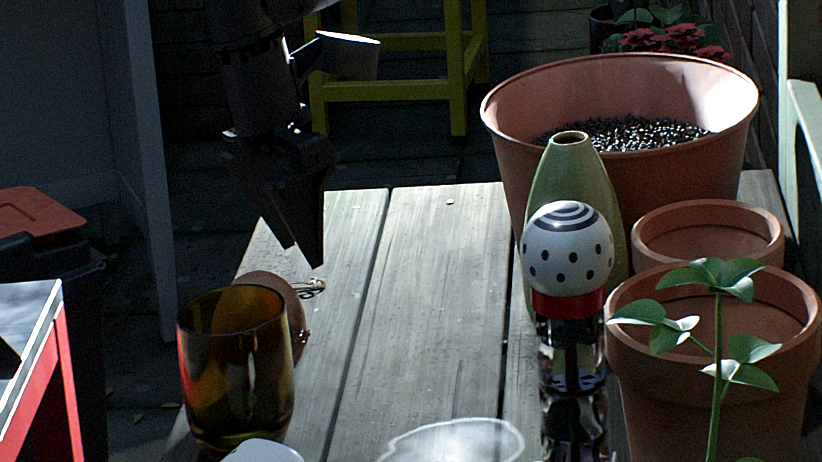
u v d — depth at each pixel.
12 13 3.467
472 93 4.721
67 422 1.441
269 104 1.320
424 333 1.297
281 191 1.316
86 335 2.592
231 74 1.318
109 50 3.497
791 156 1.420
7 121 3.516
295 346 1.200
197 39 4.484
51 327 1.405
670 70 1.469
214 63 4.499
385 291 1.372
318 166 1.297
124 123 3.473
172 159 4.462
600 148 1.414
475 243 1.443
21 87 3.511
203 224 4.033
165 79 4.529
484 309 1.326
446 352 1.266
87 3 3.526
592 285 0.895
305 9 1.330
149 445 3.096
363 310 1.347
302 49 1.353
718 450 0.955
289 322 1.199
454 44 4.284
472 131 4.450
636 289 1.032
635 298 1.032
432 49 4.721
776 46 2.092
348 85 4.377
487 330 1.291
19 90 3.511
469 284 1.370
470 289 1.361
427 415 1.182
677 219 1.195
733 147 1.323
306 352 1.287
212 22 1.313
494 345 1.269
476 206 1.517
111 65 3.503
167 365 3.382
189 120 4.552
